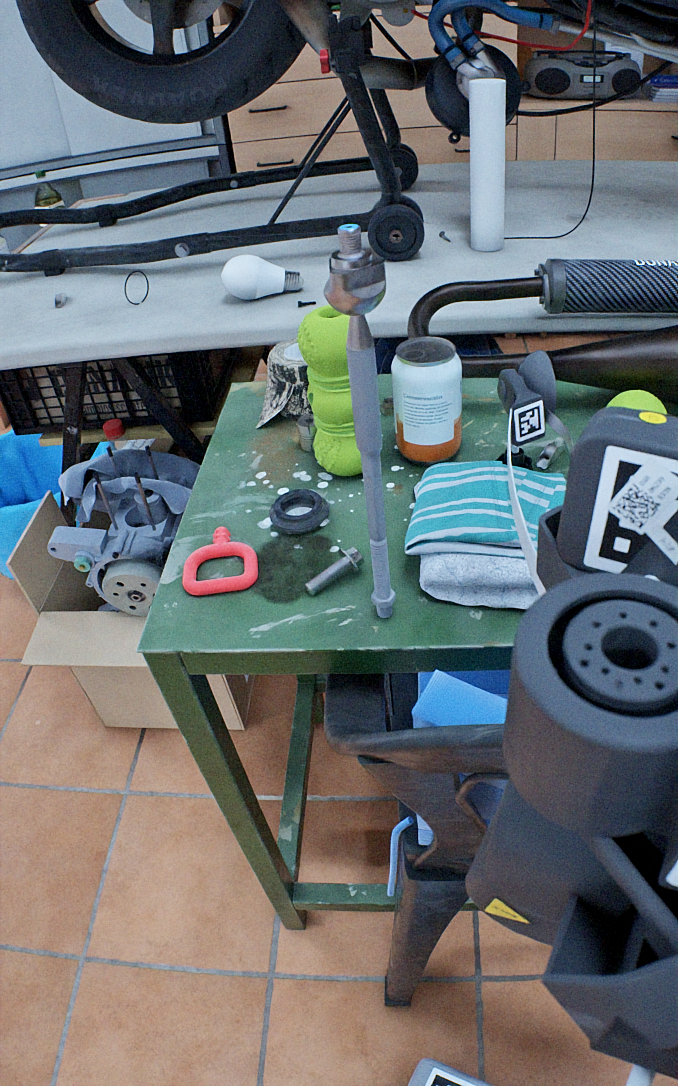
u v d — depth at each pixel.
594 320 0.818
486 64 0.864
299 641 0.537
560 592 0.141
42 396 1.194
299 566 0.599
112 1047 0.878
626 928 0.163
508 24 1.706
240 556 0.610
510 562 0.529
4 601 1.604
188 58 0.943
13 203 2.110
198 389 1.171
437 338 0.652
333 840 1.118
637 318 0.812
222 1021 0.907
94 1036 0.890
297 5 0.802
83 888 1.070
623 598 0.146
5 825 1.162
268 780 1.212
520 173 1.320
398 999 0.895
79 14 0.891
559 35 2.016
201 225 1.198
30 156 2.006
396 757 0.381
